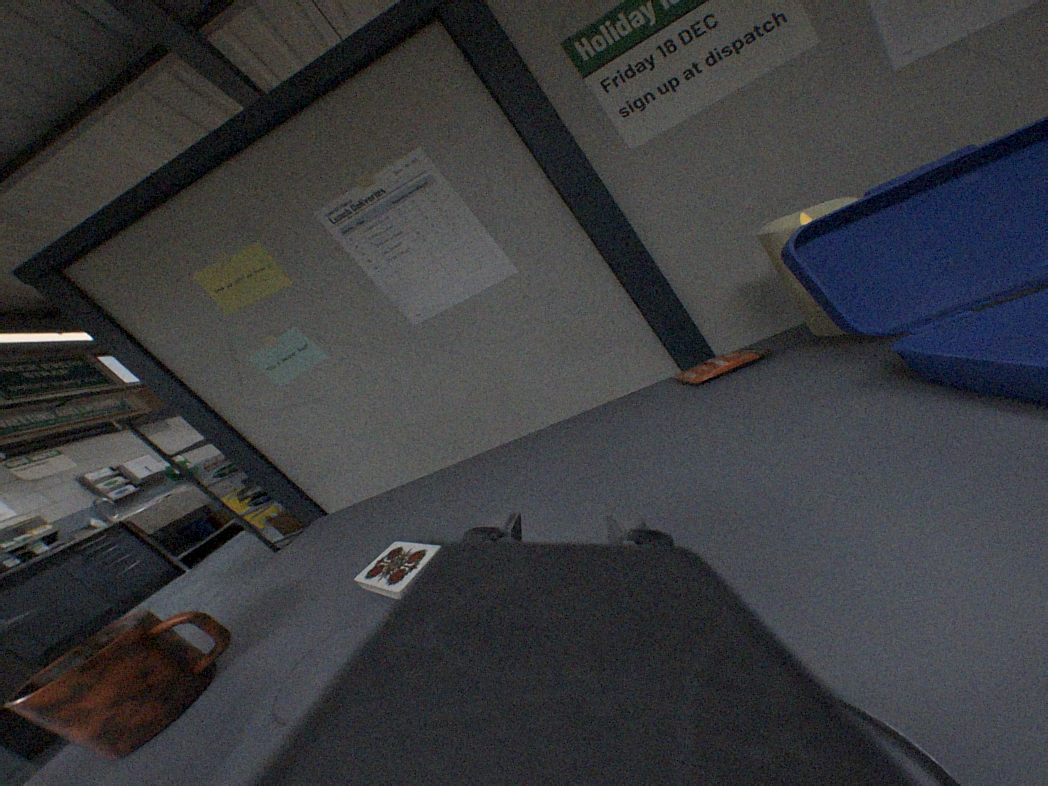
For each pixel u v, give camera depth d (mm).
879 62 469
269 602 406
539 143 507
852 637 137
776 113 492
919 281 288
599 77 489
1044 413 194
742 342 593
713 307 578
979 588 134
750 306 574
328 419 680
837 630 141
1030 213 267
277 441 702
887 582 149
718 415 358
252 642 336
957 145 493
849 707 115
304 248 582
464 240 564
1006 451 182
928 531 162
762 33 465
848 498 197
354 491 730
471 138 520
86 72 2200
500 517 131
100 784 243
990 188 271
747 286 565
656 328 582
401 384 649
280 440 701
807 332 469
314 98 512
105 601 2820
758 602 165
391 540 421
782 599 162
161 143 2857
